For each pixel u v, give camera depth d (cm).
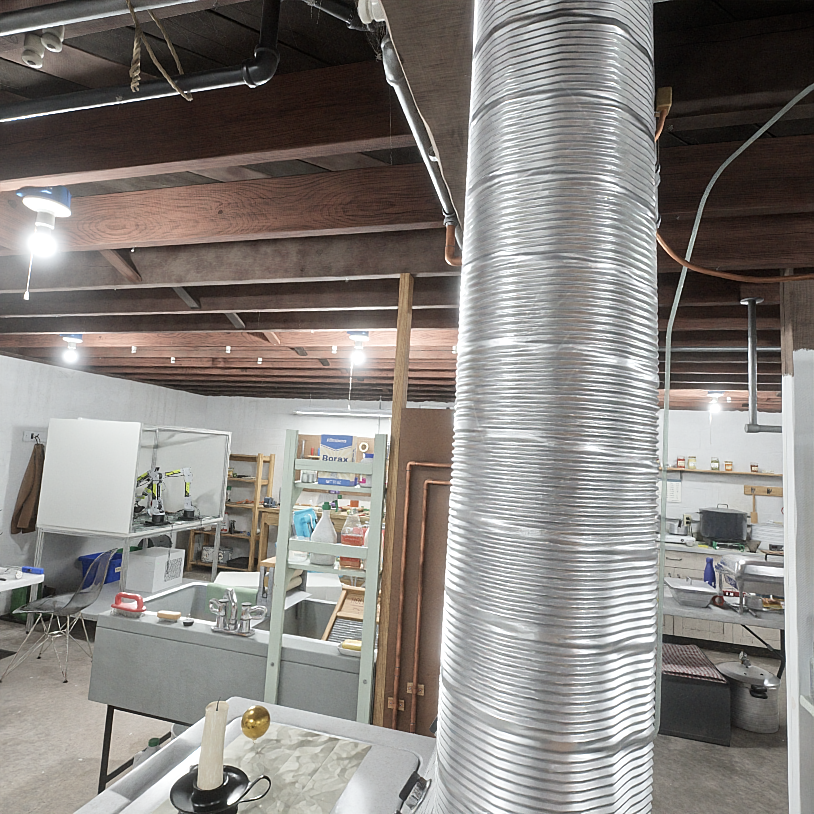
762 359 306.6
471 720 26.0
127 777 101.7
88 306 285.6
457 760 26.4
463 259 31.3
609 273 26.6
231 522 632.0
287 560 191.0
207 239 172.2
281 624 188.0
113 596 442.3
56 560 487.6
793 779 167.4
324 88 116.5
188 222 172.9
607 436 25.7
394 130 110.6
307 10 102.6
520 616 25.1
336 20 104.6
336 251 202.6
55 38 84.1
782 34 96.5
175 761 113.4
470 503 27.4
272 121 119.3
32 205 145.5
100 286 233.0
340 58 114.6
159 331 321.1
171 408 629.7
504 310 27.5
